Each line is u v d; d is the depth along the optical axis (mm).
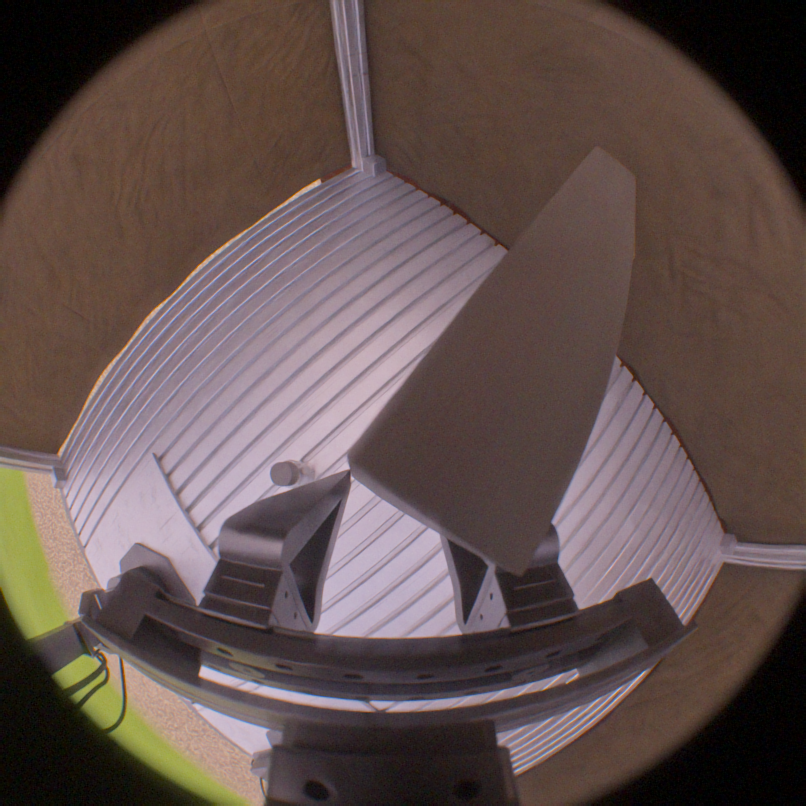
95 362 386
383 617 333
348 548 357
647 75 74
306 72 267
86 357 358
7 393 174
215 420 398
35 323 203
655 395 392
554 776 152
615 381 412
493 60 184
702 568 317
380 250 465
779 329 122
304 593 85
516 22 107
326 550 99
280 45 186
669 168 151
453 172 425
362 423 397
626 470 376
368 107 376
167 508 353
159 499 355
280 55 206
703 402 301
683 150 118
